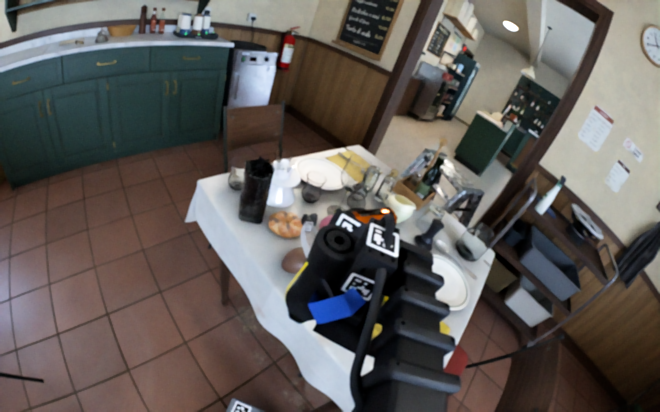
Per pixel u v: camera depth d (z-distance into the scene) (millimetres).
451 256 802
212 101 1969
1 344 439
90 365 683
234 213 661
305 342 502
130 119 1541
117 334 847
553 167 1436
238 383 907
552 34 3051
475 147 3825
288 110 3289
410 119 5217
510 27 4091
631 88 816
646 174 863
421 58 4738
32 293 727
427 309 184
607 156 1101
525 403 433
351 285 228
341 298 219
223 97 2159
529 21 2791
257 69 2107
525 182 1621
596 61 967
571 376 1231
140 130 1653
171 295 1103
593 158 1190
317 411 758
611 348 1112
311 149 2696
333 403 645
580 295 1386
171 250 1292
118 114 1445
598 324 1246
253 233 631
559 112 1301
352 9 2204
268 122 1210
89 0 1033
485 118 3563
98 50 1079
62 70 964
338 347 467
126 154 1712
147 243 1262
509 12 3486
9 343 478
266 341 1100
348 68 2487
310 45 2737
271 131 1246
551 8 2212
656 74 600
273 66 2199
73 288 883
